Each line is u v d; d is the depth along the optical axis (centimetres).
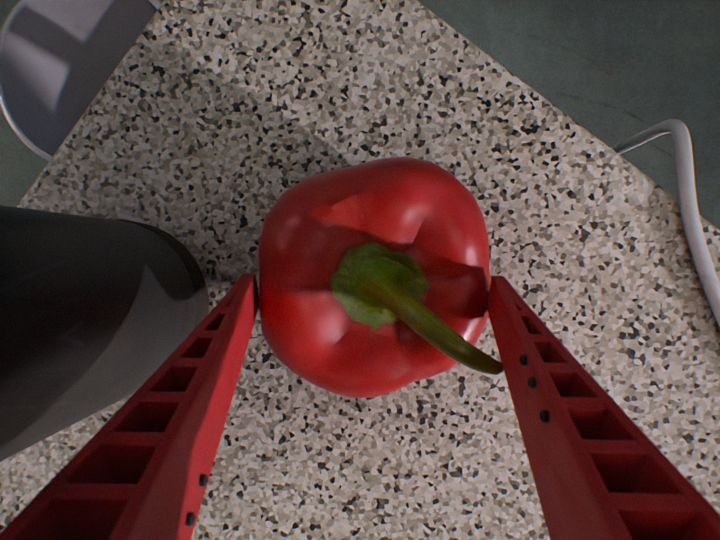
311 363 16.4
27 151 100.3
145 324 17.1
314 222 15.4
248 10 22.5
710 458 21.8
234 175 22.8
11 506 24.0
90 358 14.2
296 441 23.0
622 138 92.7
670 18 91.4
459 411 22.5
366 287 16.0
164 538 9.5
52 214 16.2
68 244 14.6
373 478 22.8
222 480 23.3
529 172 21.9
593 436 11.2
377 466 22.8
